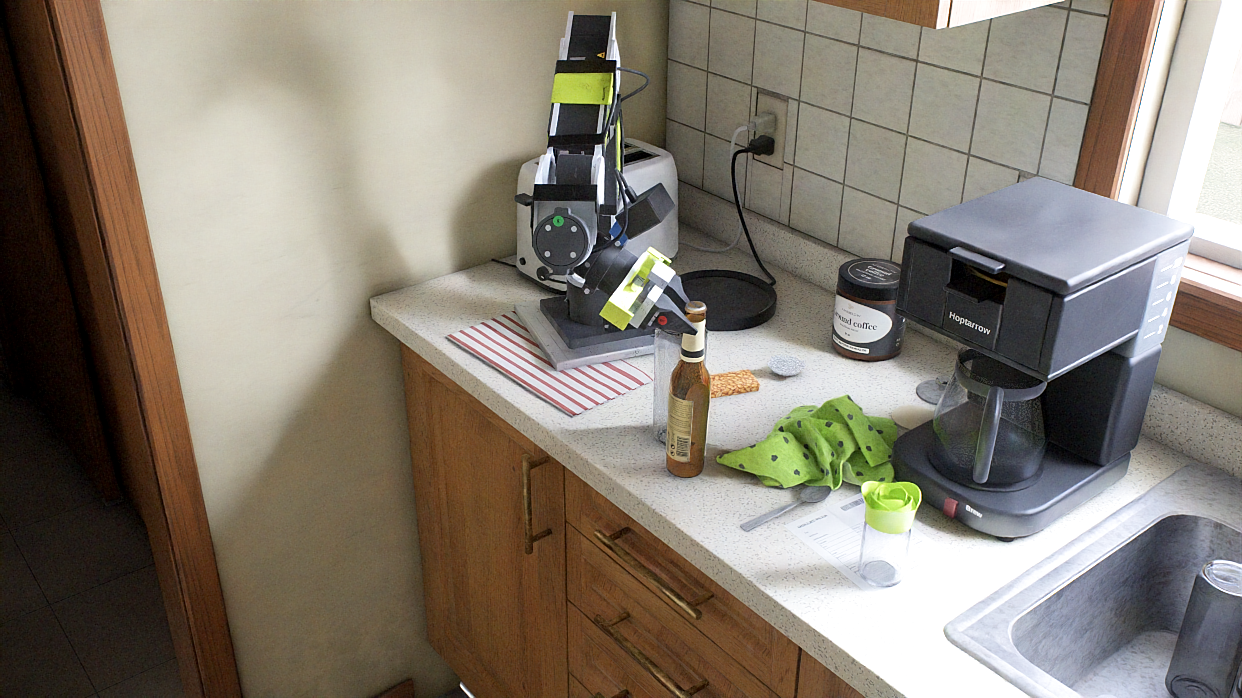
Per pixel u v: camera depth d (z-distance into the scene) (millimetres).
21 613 2544
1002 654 1160
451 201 1893
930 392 1595
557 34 1898
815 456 1446
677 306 1356
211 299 1696
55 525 2815
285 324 1788
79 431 2878
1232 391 1425
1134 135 1429
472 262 1967
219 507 1840
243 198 1668
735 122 1972
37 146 2482
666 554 1465
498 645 1978
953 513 1332
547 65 1909
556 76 1409
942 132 1642
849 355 1690
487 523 1867
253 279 1726
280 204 1707
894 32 1657
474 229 1943
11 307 3144
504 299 1860
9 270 2983
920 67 1639
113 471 2855
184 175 1602
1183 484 1418
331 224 1772
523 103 1908
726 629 1404
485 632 2007
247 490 1861
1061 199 1336
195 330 1699
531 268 1887
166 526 1793
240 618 1949
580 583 1670
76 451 3007
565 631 1755
